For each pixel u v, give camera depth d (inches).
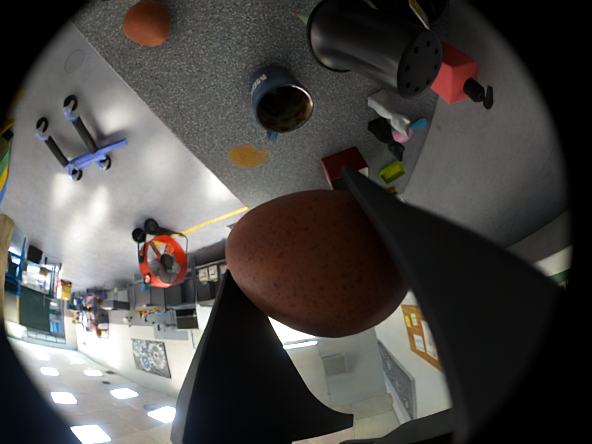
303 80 10.42
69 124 25.92
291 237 2.12
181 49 6.70
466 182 12.57
